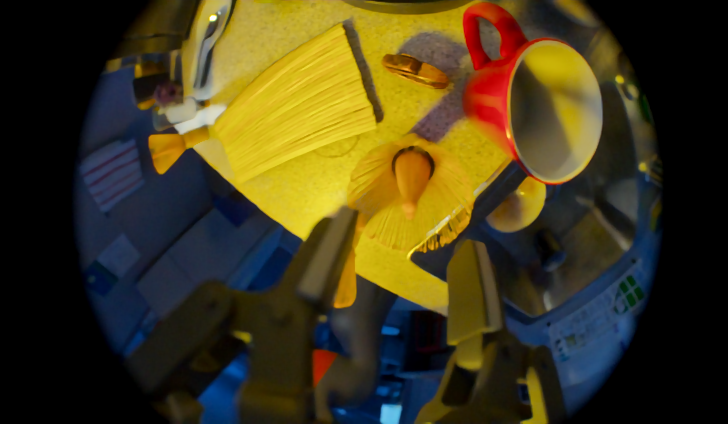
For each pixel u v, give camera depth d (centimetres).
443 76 9.9
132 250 41.1
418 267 25.6
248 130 19.7
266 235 135.1
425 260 24.7
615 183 12.5
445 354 135.8
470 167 16.7
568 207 28.7
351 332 41.9
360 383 29.8
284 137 19.0
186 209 87.4
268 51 14.2
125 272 34.8
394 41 12.0
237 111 18.2
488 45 9.7
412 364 134.9
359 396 27.2
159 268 61.0
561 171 6.6
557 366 39.3
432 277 26.7
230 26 11.9
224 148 23.3
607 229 18.3
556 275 30.0
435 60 12.2
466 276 5.7
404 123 16.2
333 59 13.2
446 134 15.7
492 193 17.1
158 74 14.0
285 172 22.7
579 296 21.0
